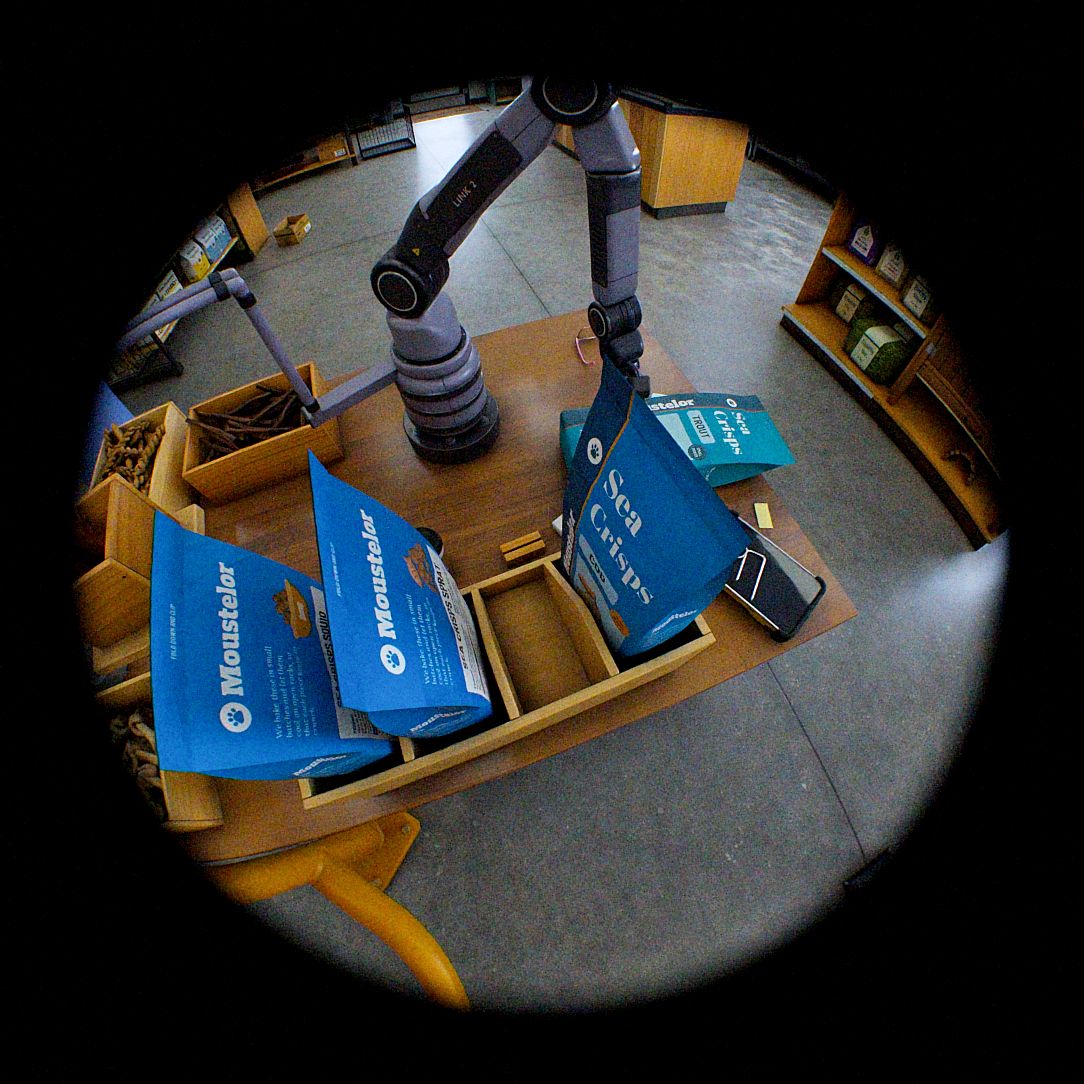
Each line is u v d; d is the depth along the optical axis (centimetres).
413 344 64.3
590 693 45.8
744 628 67.6
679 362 200.5
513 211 286.2
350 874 78.8
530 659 65.1
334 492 31.5
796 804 112.8
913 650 131.6
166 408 80.2
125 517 33.6
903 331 169.5
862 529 154.6
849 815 109.7
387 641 28.6
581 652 60.7
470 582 73.0
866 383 176.6
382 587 31.1
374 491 82.8
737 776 117.7
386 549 33.9
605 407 35.5
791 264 247.3
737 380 194.0
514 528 77.8
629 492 34.9
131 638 36.7
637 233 45.6
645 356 98.9
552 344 101.9
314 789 42.5
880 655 131.7
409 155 370.9
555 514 78.9
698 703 128.2
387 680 26.5
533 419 90.3
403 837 110.2
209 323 239.8
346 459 86.9
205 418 84.4
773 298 227.3
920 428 163.7
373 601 29.3
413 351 65.5
